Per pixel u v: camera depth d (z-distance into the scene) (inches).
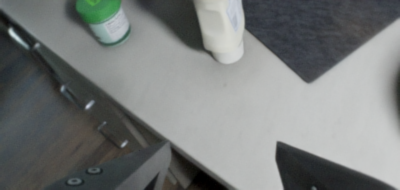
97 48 18.11
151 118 14.78
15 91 67.65
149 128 15.17
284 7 17.14
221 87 15.08
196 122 14.26
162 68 16.36
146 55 17.07
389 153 11.86
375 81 13.80
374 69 14.16
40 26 20.56
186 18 18.16
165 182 50.02
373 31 15.22
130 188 3.79
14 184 54.11
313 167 4.01
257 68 15.34
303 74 14.50
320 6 16.77
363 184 3.29
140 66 16.71
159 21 18.43
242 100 14.49
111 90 16.14
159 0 19.55
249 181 12.36
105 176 3.68
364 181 3.37
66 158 55.48
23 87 67.83
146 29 18.24
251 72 15.27
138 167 4.09
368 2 16.40
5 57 75.46
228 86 15.04
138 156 4.58
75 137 57.71
